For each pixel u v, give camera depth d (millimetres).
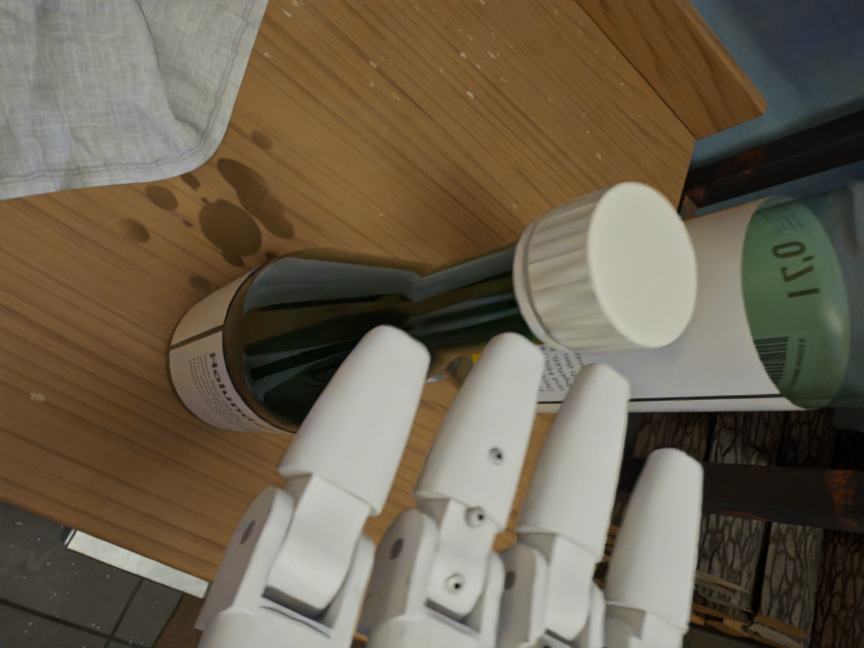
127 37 304
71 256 298
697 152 659
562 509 97
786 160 562
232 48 357
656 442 706
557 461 103
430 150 430
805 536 788
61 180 299
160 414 312
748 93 553
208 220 337
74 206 302
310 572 71
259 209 354
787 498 399
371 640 78
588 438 104
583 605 93
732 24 525
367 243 392
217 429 326
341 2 405
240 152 353
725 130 621
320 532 74
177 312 323
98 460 294
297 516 73
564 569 95
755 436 727
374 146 405
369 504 78
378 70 414
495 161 463
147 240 318
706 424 751
